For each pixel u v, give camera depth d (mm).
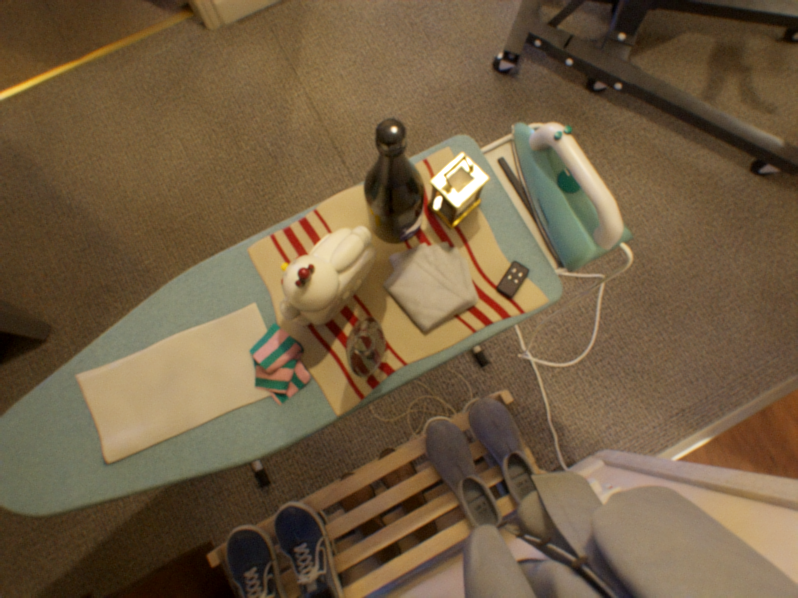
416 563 1388
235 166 1900
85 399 886
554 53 1854
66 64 1984
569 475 884
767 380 1736
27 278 1819
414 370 895
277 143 1917
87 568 1631
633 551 448
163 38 2008
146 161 1905
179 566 1346
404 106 1945
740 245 1830
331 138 1920
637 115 1932
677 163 1893
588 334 1770
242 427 878
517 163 978
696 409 1719
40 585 1622
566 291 1800
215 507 1665
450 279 910
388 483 1575
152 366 897
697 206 1860
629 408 1720
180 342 905
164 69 1981
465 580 778
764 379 1737
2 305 1656
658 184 1877
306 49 1995
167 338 906
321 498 1423
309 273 750
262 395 887
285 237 944
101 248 1840
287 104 1949
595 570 521
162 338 909
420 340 905
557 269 945
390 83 1964
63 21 2025
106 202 1874
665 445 1696
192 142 1920
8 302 1802
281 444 872
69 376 896
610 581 490
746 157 1897
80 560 1635
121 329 912
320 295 778
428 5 2031
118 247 1840
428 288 905
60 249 1840
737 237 1836
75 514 1663
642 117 1931
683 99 1780
